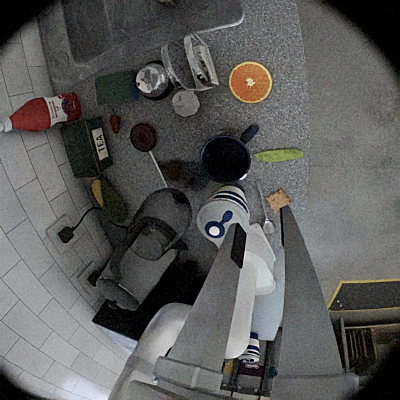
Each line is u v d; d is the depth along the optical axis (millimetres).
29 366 322
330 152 1028
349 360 1380
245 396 1728
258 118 324
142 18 389
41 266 421
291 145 328
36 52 336
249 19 228
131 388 65
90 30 370
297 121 301
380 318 1577
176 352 87
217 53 280
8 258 336
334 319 1823
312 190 1203
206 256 556
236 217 303
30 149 387
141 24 401
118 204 516
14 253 352
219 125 355
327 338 51
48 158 442
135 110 389
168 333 279
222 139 362
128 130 421
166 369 78
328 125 950
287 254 93
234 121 342
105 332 512
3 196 329
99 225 635
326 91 851
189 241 546
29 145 383
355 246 1278
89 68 356
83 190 567
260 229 442
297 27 210
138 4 365
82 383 466
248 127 316
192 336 90
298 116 295
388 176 923
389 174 914
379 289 1380
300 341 57
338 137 960
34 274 399
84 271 554
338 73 765
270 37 236
